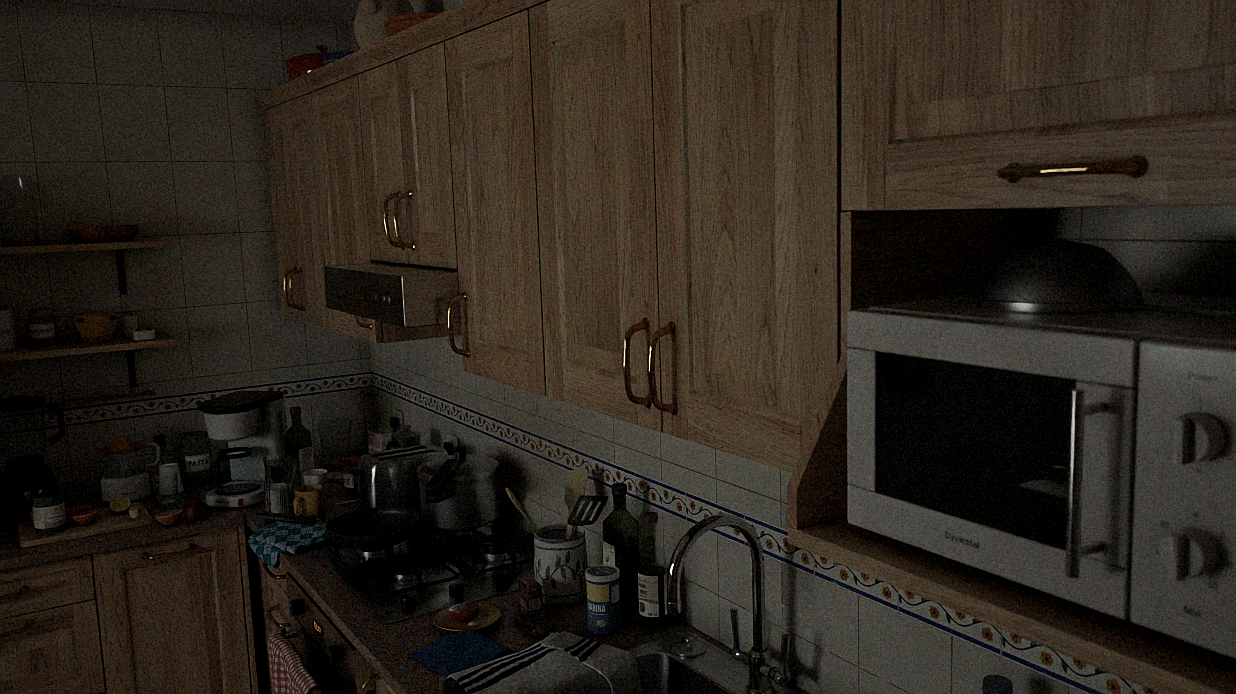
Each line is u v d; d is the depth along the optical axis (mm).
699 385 1541
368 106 2661
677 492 2212
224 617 3176
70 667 2970
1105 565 927
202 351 3610
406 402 3644
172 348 3557
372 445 3570
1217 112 863
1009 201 1037
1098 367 911
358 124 2744
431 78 2283
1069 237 1351
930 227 1301
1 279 3272
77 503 3339
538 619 2278
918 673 1664
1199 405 839
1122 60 923
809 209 1286
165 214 3501
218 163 3573
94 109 3358
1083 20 951
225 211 3601
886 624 1714
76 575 2948
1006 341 990
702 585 2168
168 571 3078
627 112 1622
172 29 3454
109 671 3019
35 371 3348
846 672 1811
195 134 3525
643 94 1575
